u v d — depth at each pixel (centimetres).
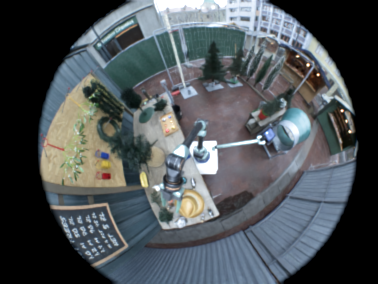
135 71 198.2
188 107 200.2
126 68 164.0
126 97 58.8
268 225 76.9
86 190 15.6
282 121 82.7
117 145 33.9
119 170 52.2
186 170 74.2
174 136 85.0
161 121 92.2
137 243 30.8
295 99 188.7
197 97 208.4
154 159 66.2
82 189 13.1
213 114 187.0
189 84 220.6
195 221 59.1
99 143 38.1
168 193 23.5
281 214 77.1
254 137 162.0
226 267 31.6
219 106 192.7
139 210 65.9
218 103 196.0
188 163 75.9
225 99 198.5
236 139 165.0
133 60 152.2
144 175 72.5
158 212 60.5
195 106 199.1
